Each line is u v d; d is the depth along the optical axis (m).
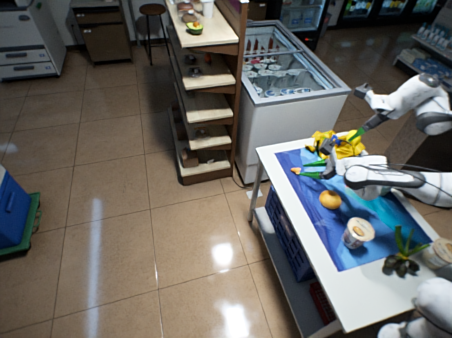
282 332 1.514
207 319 1.541
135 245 1.822
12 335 1.449
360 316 0.915
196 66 1.670
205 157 2.202
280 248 1.665
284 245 1.613
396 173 0.896
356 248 1.081
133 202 2.053
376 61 3.825
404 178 0.877
